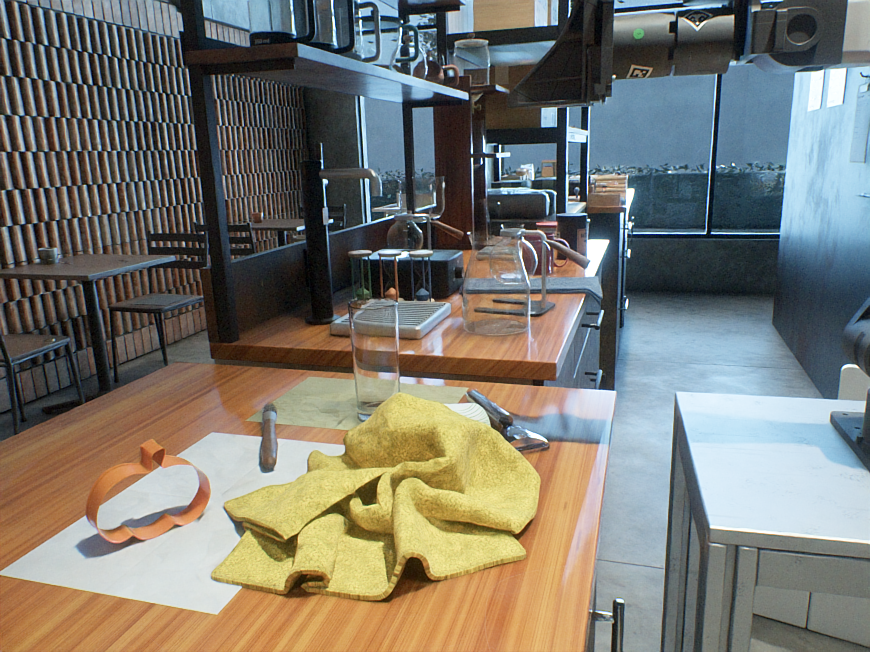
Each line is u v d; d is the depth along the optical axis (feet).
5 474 2.427
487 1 7.602
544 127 7.551
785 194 14.579
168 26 14.734
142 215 14.249
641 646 5.611
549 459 2.410
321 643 1.536
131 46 13.716
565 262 5.671
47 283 12.026
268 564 1.810
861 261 9.292
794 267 13.396
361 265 4.600
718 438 2.416
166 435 2.725
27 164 11.523
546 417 2.787
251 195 18.070
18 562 1.886
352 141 20.805
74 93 12.378
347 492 1.928
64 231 12.294
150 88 14.276
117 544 1.958
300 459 2.469
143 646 1.545
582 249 6.281
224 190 16.882
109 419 2.914
